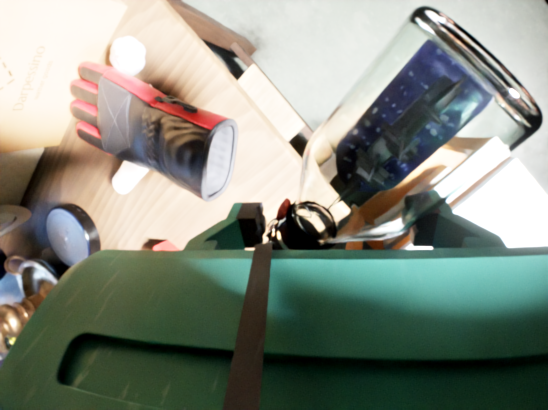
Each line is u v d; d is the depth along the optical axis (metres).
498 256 0.079
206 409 0.060
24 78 0.339
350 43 0.967
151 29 0.378
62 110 0.437
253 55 1.080
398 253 0.088
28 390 0.064
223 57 1.117
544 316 0.061
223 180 0.387
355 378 0.062
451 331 0.064
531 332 0.059
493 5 0.793
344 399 0.058
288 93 1.080
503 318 0.064
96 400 0.062
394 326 0.068
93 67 0.363
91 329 0.080
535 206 0.403
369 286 0.079
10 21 0.263
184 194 0.435
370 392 0.059
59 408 0.060
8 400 0.061
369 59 0.963
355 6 0.927
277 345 0.069
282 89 1.082
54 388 0.065
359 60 0.974
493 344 0.059
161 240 0.474
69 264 0.532
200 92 0.382
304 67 1.036
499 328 0.062
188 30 0.370
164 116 0.326
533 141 0.866
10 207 0.457
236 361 0.055
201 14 0.730
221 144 0.369
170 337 0.075
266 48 1.058
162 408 0.061
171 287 0.090
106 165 0.468
